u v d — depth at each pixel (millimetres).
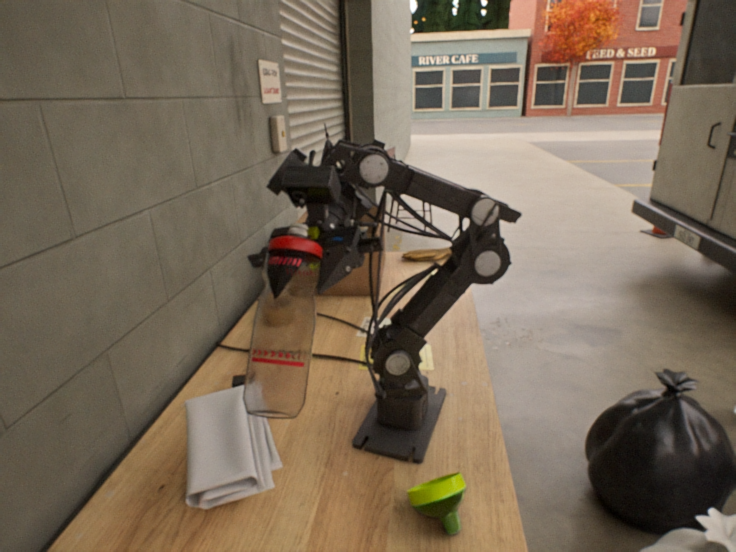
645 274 3720
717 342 2705
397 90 7936
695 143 3324
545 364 2541
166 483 744
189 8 1049
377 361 792
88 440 755
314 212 637
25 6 624
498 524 656
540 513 1646
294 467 768
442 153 11628
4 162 597
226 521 674
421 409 824
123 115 828
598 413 2144
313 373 1028
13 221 612
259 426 777
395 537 641
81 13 725
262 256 634
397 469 758
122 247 832
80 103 726
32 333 644
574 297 3348
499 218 709
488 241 728
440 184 684
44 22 655
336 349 1123
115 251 813
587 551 1506
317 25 3477
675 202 3578
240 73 1338
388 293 824
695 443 1432
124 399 844
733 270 2726
